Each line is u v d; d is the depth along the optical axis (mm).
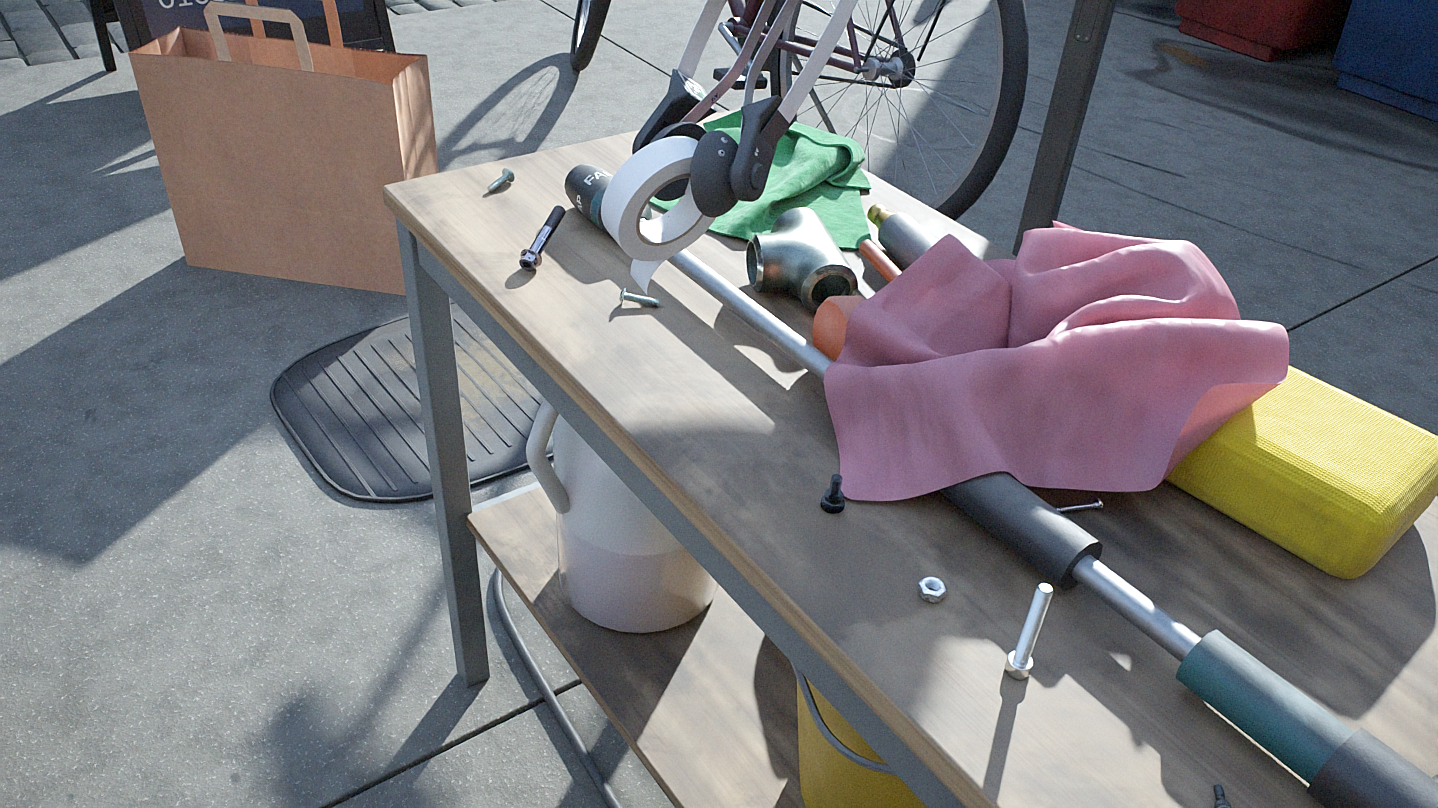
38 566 1367
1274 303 2091
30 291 1868
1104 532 611
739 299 740
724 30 2296
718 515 603
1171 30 3465
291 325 1832
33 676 1234
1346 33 3034
